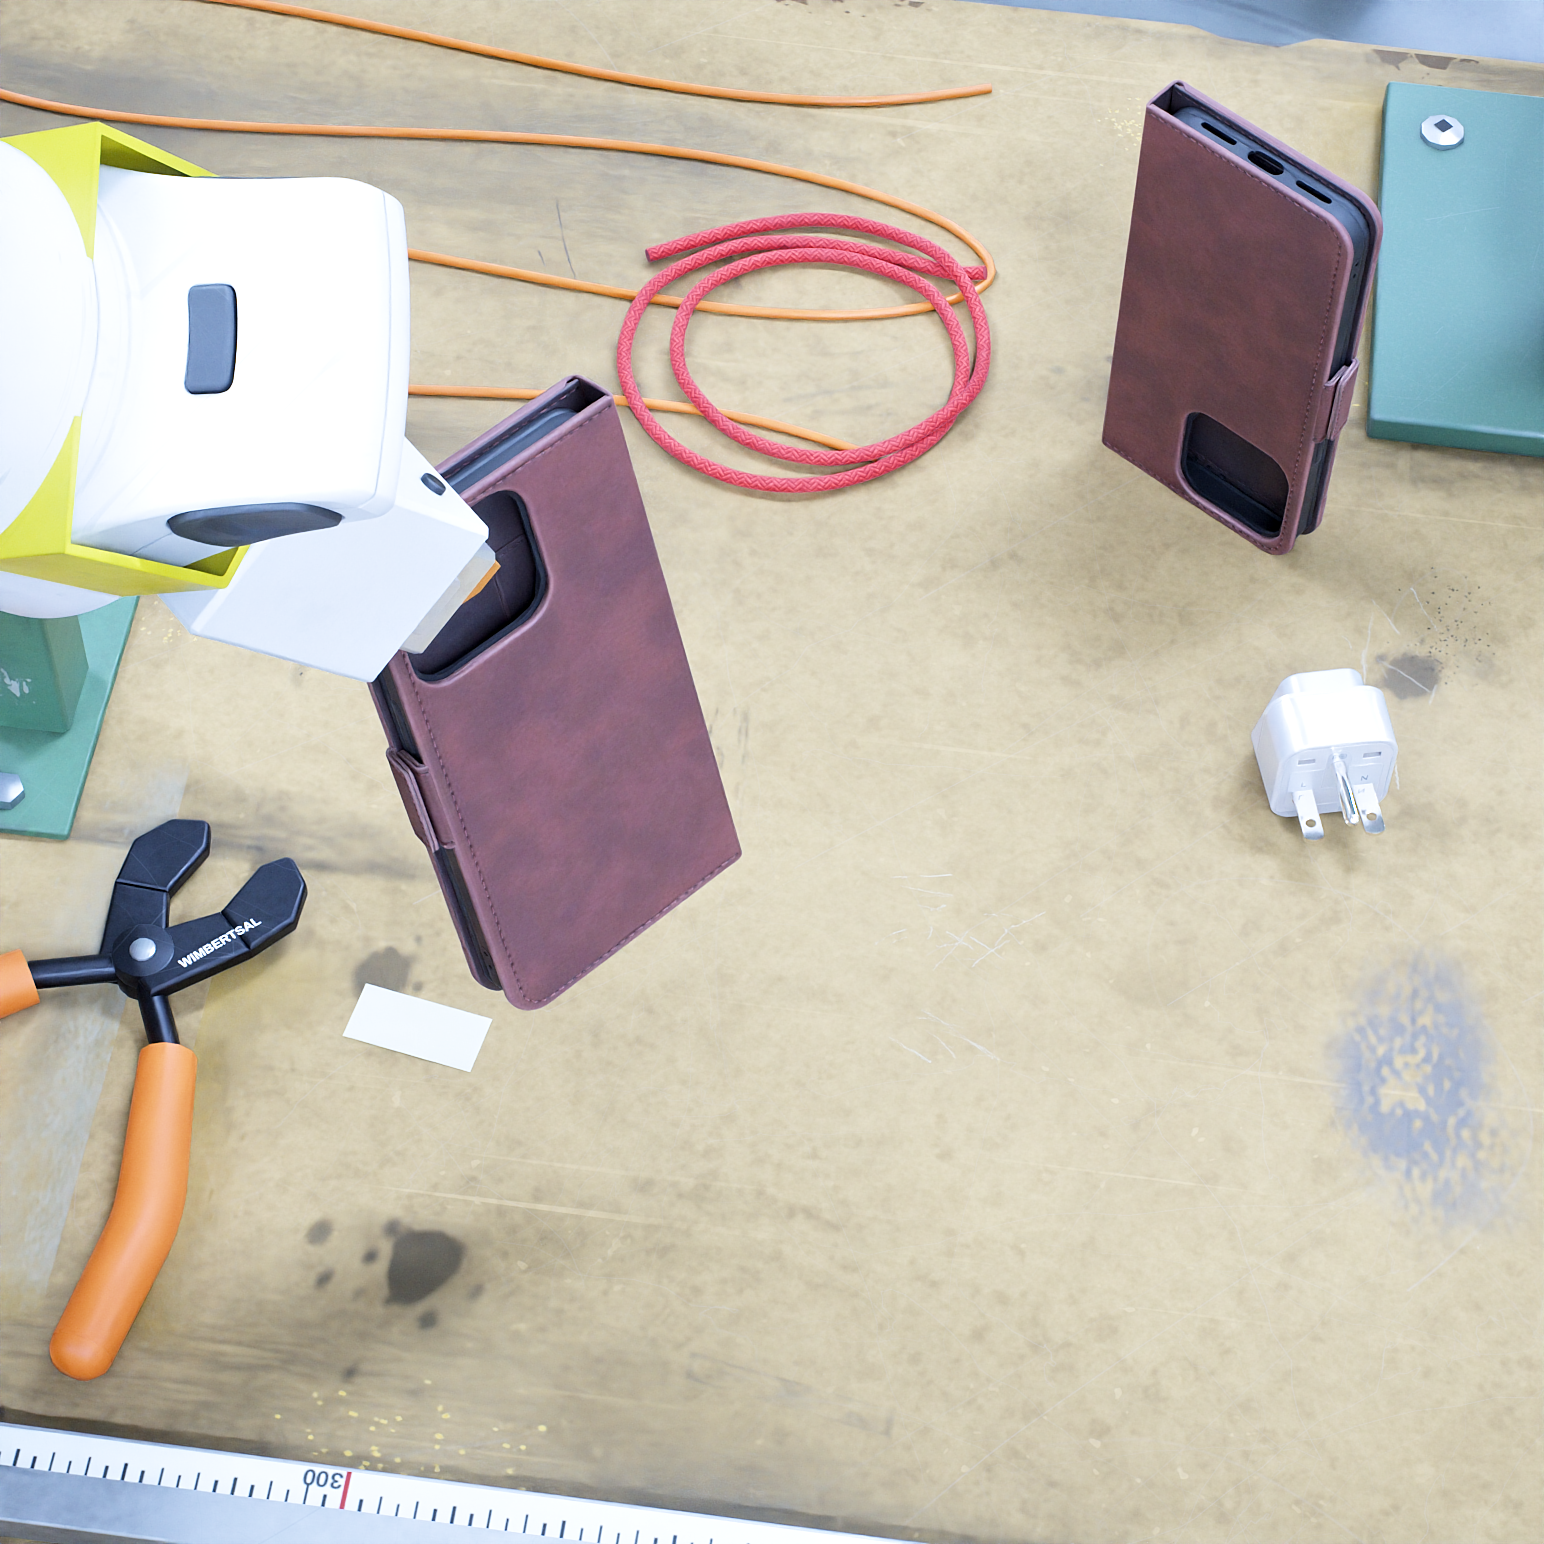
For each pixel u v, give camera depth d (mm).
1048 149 1314
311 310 705
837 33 1346
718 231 1279
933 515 1216
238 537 725
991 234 1289
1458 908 1129
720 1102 1085
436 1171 1070
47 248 695
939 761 1158
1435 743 1165
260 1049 1093
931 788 1152
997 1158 1076
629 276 1275
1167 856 1139
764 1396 1031
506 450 878
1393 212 1282
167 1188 1045
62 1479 1000
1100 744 1163
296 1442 1020
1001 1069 1093
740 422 1237
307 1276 1050
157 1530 991
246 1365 1033
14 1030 1095
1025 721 1168
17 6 1346
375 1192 1066
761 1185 1069
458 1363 1035
